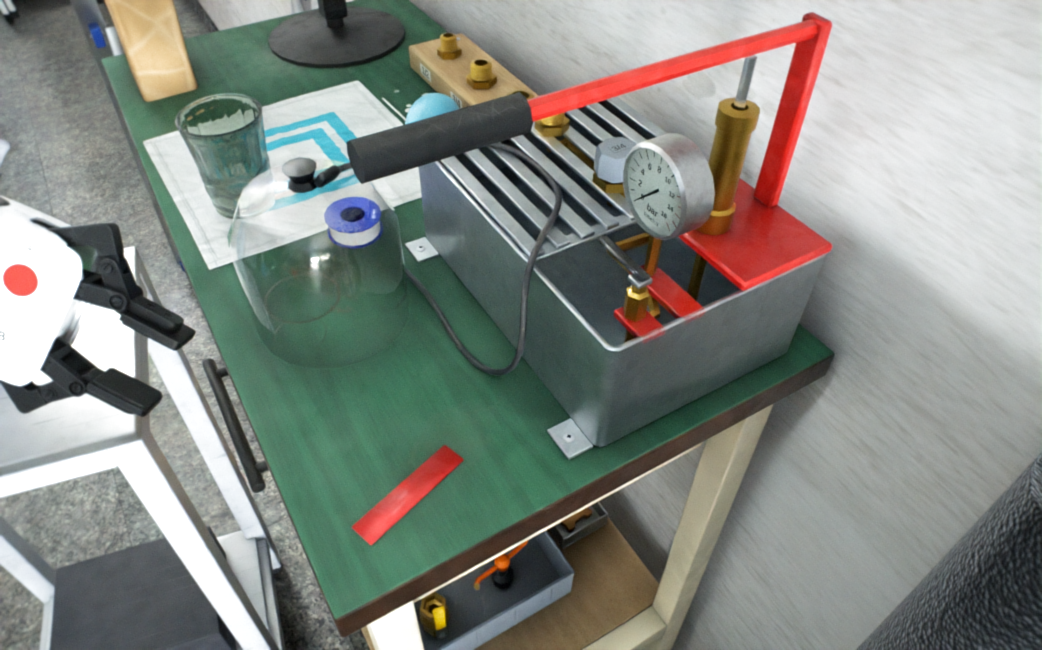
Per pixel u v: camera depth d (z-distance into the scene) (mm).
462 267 656
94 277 464
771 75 596
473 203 578
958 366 541
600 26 770
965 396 545
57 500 1528
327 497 517
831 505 728
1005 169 457
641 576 1048
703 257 530
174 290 1985
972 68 451
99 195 2288
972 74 453
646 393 527
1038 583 386
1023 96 431
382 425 561
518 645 979
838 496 714
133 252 871
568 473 532
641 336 477
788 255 523
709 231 537
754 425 689
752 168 654
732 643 1021
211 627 1098
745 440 702
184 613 1112
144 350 807
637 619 1007
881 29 496
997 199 468
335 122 867
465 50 940
